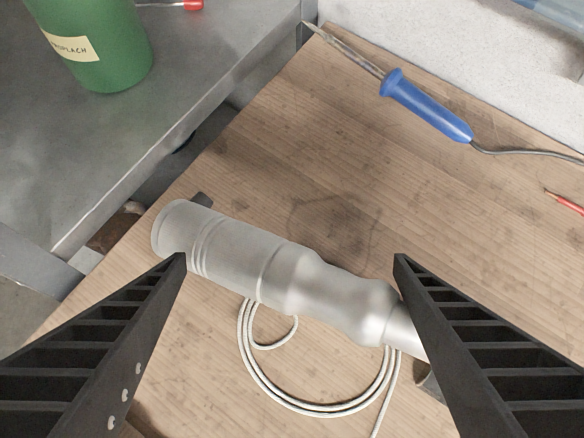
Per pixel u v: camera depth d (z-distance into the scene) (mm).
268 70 739
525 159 459
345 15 537
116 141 437
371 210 438
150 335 126
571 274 410
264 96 494
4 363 96
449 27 461
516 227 429
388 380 373
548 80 437
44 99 459
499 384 96
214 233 169
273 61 710
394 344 149
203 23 498
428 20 470
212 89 463
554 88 440
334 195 445
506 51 441
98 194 414
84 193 415
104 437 94
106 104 455
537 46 417
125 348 107
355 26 542
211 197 445
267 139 471
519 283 407
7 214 407
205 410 368
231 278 164
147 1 513
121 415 104
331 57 515
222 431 361
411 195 444
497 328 117
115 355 101
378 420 361
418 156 461
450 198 442
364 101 490
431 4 452
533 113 479
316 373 379
